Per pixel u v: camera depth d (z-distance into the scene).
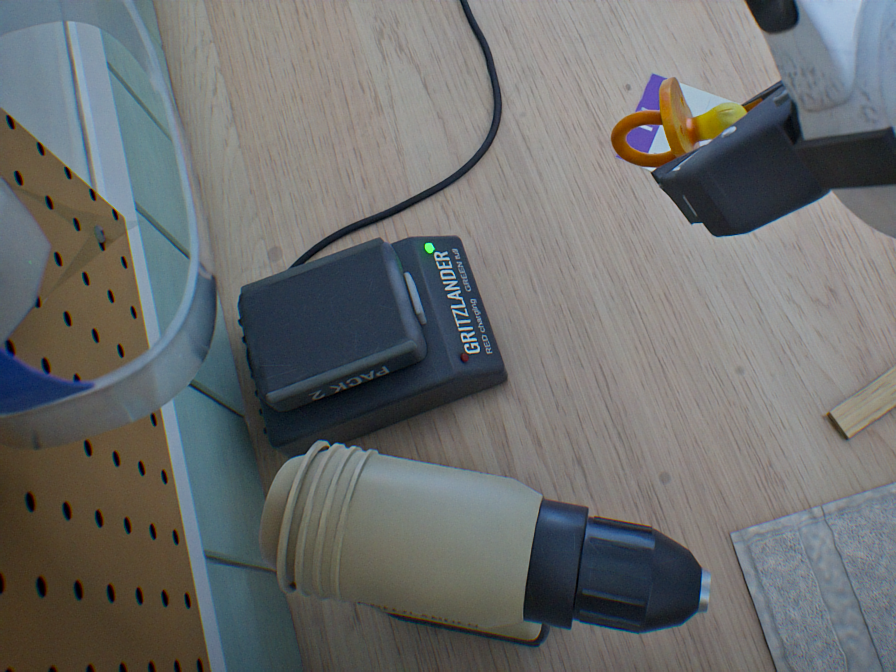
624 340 0.715
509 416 0.696
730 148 0.361
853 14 0.279
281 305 0.627
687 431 0.687
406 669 0.633
